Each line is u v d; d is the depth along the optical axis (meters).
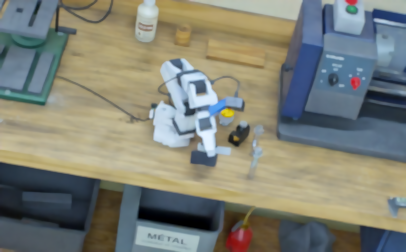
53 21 2.572
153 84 2.439
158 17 2.643
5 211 2.908
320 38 2.208
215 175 2.224
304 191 2.232
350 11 2.215
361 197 2.248
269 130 2.376
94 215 2.959
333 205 2.212
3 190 2.972
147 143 2.269
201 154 2.118
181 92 2.227
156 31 2.612
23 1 2.288
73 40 2.523
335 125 2.428
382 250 2.344
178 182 2.198
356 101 2.282
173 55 2.544
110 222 2.948
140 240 2.699
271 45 2.649
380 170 2.330
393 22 2.316
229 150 2.128
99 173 2.203
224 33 2.657
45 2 2.299
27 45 2.427
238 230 2.869
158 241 2.694
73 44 2.510
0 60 2.380
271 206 2.226
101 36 2.556
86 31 2.562
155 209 2.938
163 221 2.972
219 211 2.760
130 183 2.217
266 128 2.380
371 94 2.376
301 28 2.249
